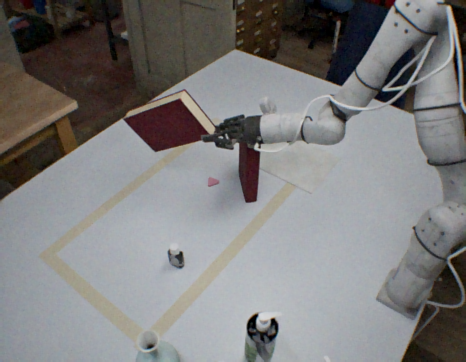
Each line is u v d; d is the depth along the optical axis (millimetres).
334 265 1042
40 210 1158
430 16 622
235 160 1337
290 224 1142
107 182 1251
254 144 982
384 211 1183
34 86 1443
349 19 2102
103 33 3885
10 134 1225
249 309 947
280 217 1161
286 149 1378
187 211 1170
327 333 903
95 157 1337
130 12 2523
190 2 2182
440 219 721
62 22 3785
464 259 1964
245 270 1028
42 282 980
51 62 3439
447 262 752
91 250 1060
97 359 843
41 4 3874
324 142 895
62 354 846
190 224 1135
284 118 924
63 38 3817
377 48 716
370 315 936
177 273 1016
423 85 709
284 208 1186
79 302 944
